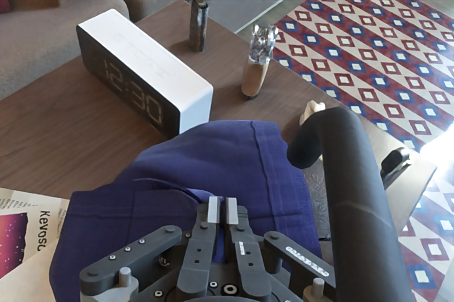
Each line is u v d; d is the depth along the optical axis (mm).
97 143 371
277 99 437
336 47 1393
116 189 301
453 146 1201
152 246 192
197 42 449
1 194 328
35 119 376
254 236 218
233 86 439
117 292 170
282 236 211
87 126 380
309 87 456
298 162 76
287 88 450
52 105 389
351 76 1316
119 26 383
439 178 1121
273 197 269
